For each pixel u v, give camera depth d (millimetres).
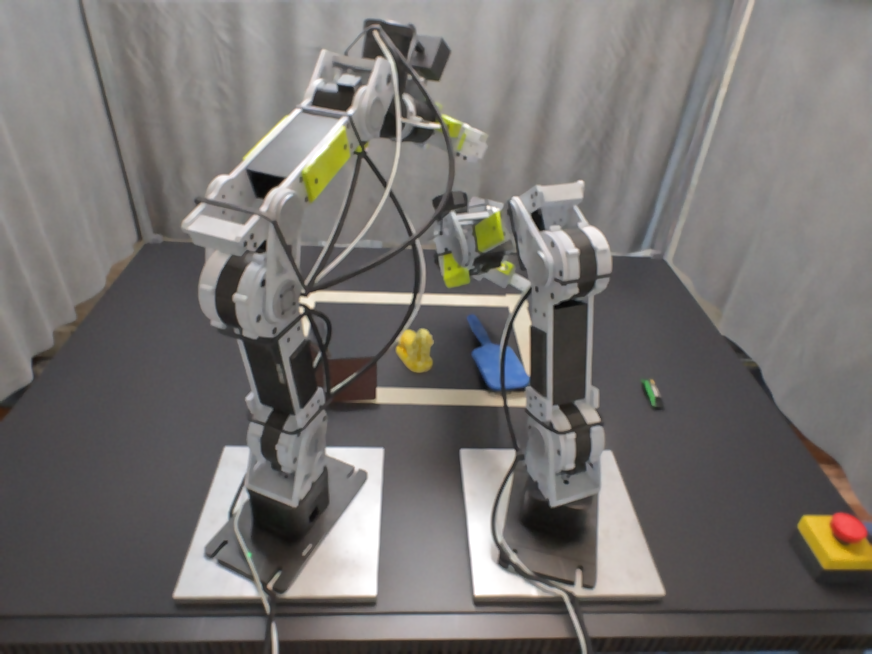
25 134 1034
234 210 574
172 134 1338
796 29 1073
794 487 926
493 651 729
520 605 741
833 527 776
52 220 1126
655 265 1517
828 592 780
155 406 996
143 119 1330
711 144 1366
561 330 708
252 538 769
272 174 564
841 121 973
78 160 1198
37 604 709
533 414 757
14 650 688
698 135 1358
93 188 1266
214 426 965
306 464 728
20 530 789
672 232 1500
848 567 770
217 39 1243
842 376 943
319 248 1492
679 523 858
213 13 1215
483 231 808
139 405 996
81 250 1205
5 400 2016
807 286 1030
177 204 1436
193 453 916
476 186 1437
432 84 1307
